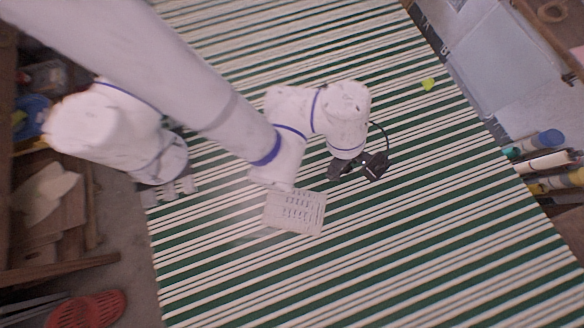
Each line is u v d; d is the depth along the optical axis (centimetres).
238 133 31.1
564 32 81.0
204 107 25.8
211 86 25.6
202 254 69.0
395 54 91.5
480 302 64.5
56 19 15.6
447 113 83.1
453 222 71.3
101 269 147.3
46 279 126.6
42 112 141.8
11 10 14.7
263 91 86.6
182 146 74.5
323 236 70.3
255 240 70.1
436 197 73.7
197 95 24.5
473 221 71.3
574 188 105.9
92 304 119.4
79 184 141.7
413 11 165.5
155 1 101.5
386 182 75.4
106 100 49.1
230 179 76.1
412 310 64.0
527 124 117.2
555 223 83.8
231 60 91.2
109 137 47.5
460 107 83.8
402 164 77.2
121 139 50.3
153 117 57.6
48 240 130.8
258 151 35.7
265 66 90.2
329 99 41.4
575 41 79.8
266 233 70.7
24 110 142.4
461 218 71.6
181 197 74.4
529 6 85.0
